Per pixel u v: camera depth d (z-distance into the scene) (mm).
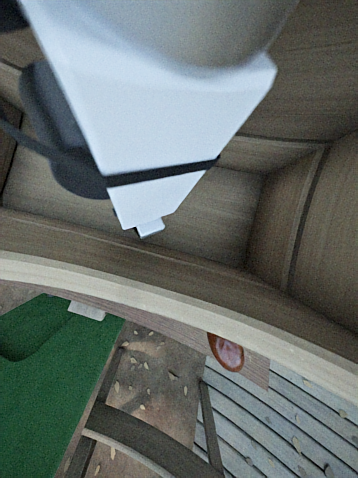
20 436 395
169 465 712
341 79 104
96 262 88
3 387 423
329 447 928
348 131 135
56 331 573
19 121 238
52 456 401
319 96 112
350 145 131
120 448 710
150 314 246
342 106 117
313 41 91
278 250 158
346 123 129
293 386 941
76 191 53
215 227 220
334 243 117
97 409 767
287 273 145
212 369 966
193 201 224
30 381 445
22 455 386
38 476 383
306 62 97
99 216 229
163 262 127
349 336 95
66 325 580
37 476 383
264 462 933
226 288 103
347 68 100
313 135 140
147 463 703
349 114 122
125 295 73
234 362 149
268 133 143
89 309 285
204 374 960
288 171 177
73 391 470
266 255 172
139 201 54
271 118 128
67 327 576
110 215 228
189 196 225
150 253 153
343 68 100
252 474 933
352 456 925
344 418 934
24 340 516
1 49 153
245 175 223
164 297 72
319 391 938
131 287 73
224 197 222
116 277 76
